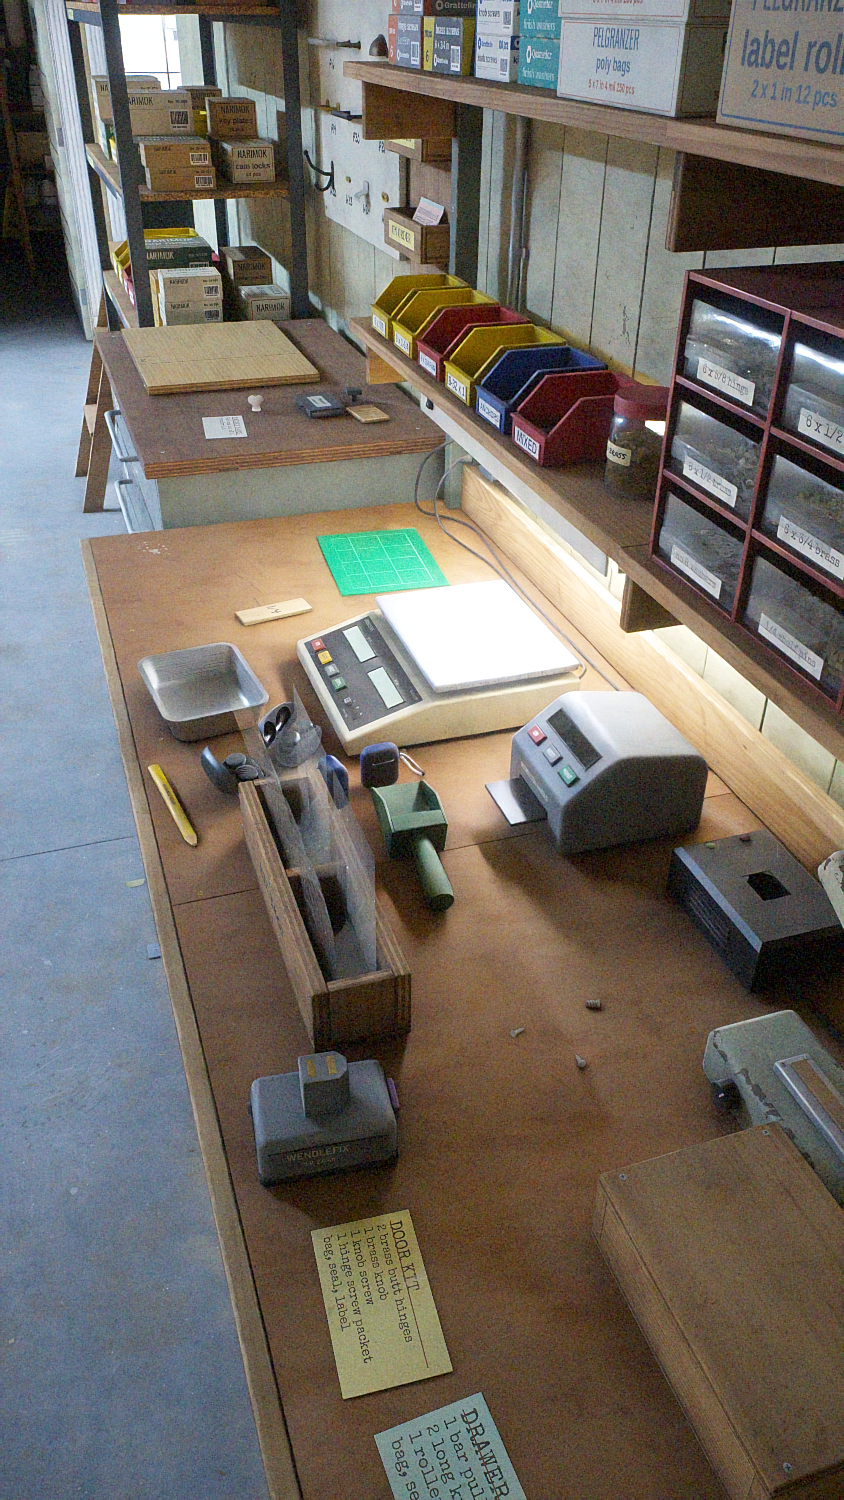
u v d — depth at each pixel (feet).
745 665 3.038
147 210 24.602
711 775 4.494
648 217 4.611
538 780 4.063
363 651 4.960
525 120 5.446
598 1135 3.057
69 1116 6.667
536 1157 2.996
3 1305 5.704
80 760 9.777
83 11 9.622
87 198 19.977
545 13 3.899
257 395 7.288
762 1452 2.172
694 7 2.893
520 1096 3.162
